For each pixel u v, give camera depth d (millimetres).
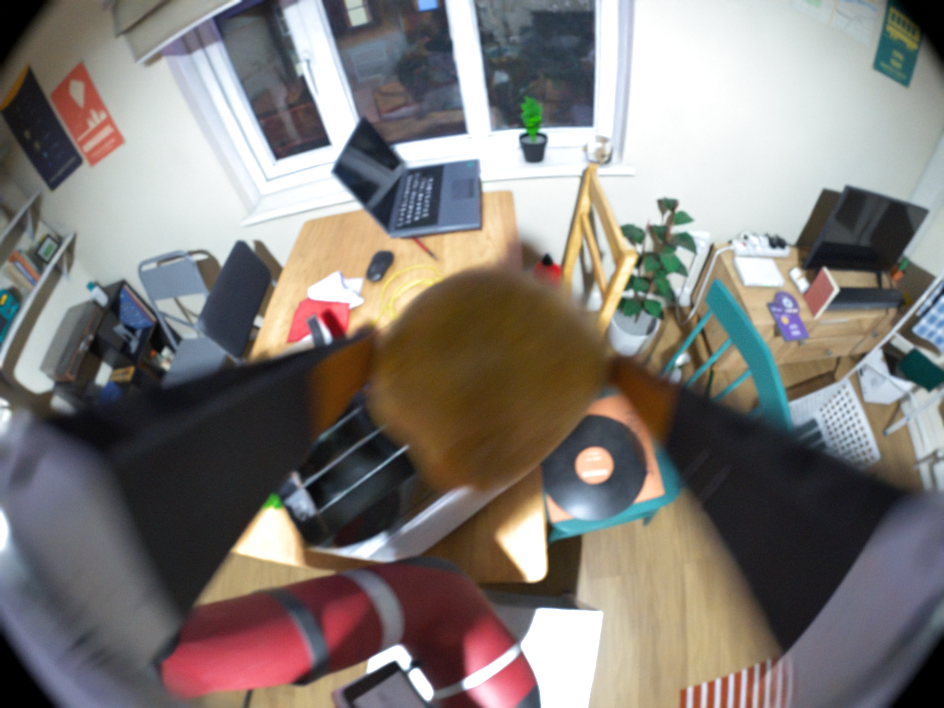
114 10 404
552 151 1200
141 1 423
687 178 1139
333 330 944
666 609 1041
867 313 1018
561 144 1207
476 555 622
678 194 1204
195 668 141
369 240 1124
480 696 309
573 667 573
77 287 1326
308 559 640
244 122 1065
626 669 943
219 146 1043
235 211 1250
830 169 948
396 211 949
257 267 1223
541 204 1294
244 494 56
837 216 877
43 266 1023
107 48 537
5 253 785
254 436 61
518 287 117
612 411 1034
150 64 661
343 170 774
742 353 690
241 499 55
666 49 759
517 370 108
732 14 603
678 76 825
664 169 1122
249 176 1248
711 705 762
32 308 1004
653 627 1014
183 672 131
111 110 737
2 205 707
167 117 847
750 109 856
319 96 1032
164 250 1367
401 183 1019
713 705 760
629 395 112
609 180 1187
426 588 383
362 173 843
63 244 1062
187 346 1442
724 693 776
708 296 763
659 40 739
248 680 172
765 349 615
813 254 1051
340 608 282
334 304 960
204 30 719
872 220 841
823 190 1040
